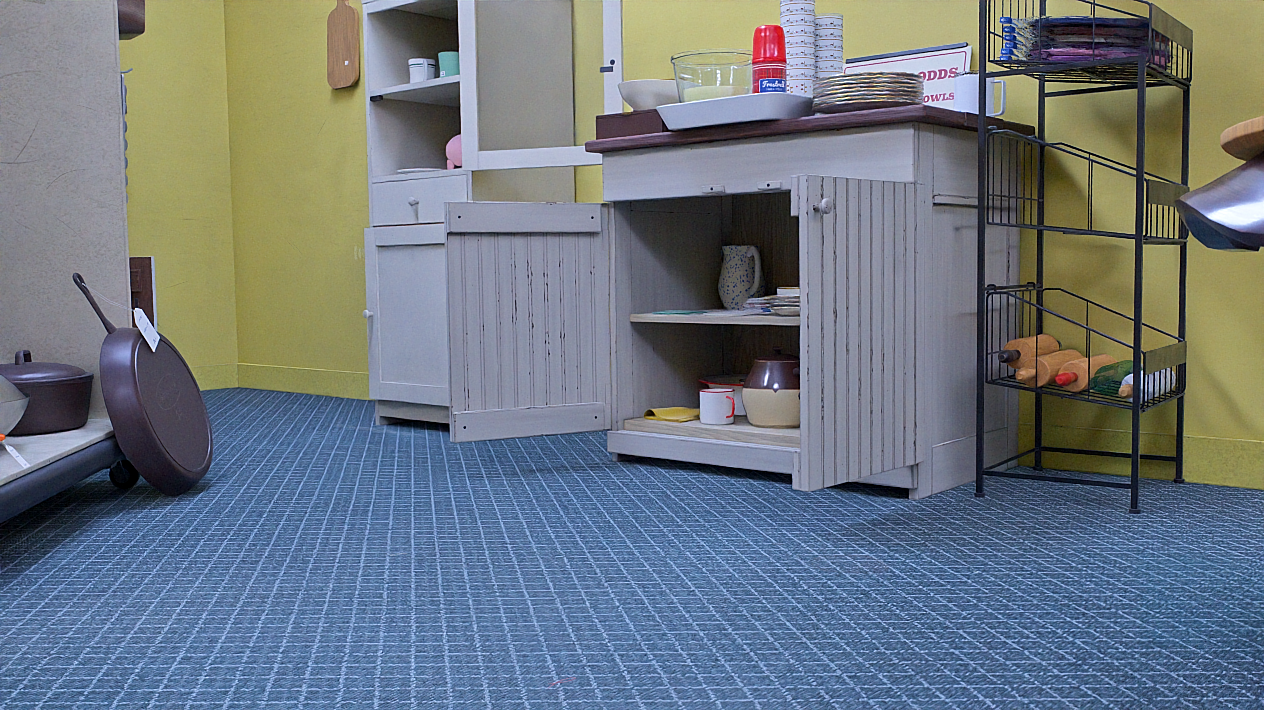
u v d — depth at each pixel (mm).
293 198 4627
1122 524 2143
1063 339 2697
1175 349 2412
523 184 3472
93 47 2569
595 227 2843
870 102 2379
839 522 2196
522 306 2792
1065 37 2320
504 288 2770
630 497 2464
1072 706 1275
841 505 2349
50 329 2610
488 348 2762
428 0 3548
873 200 2192
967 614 1612
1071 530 2102
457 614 1649
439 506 2402
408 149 3715
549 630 1570
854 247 2151
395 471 2827
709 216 3161
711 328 3186
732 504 2376
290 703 1320
